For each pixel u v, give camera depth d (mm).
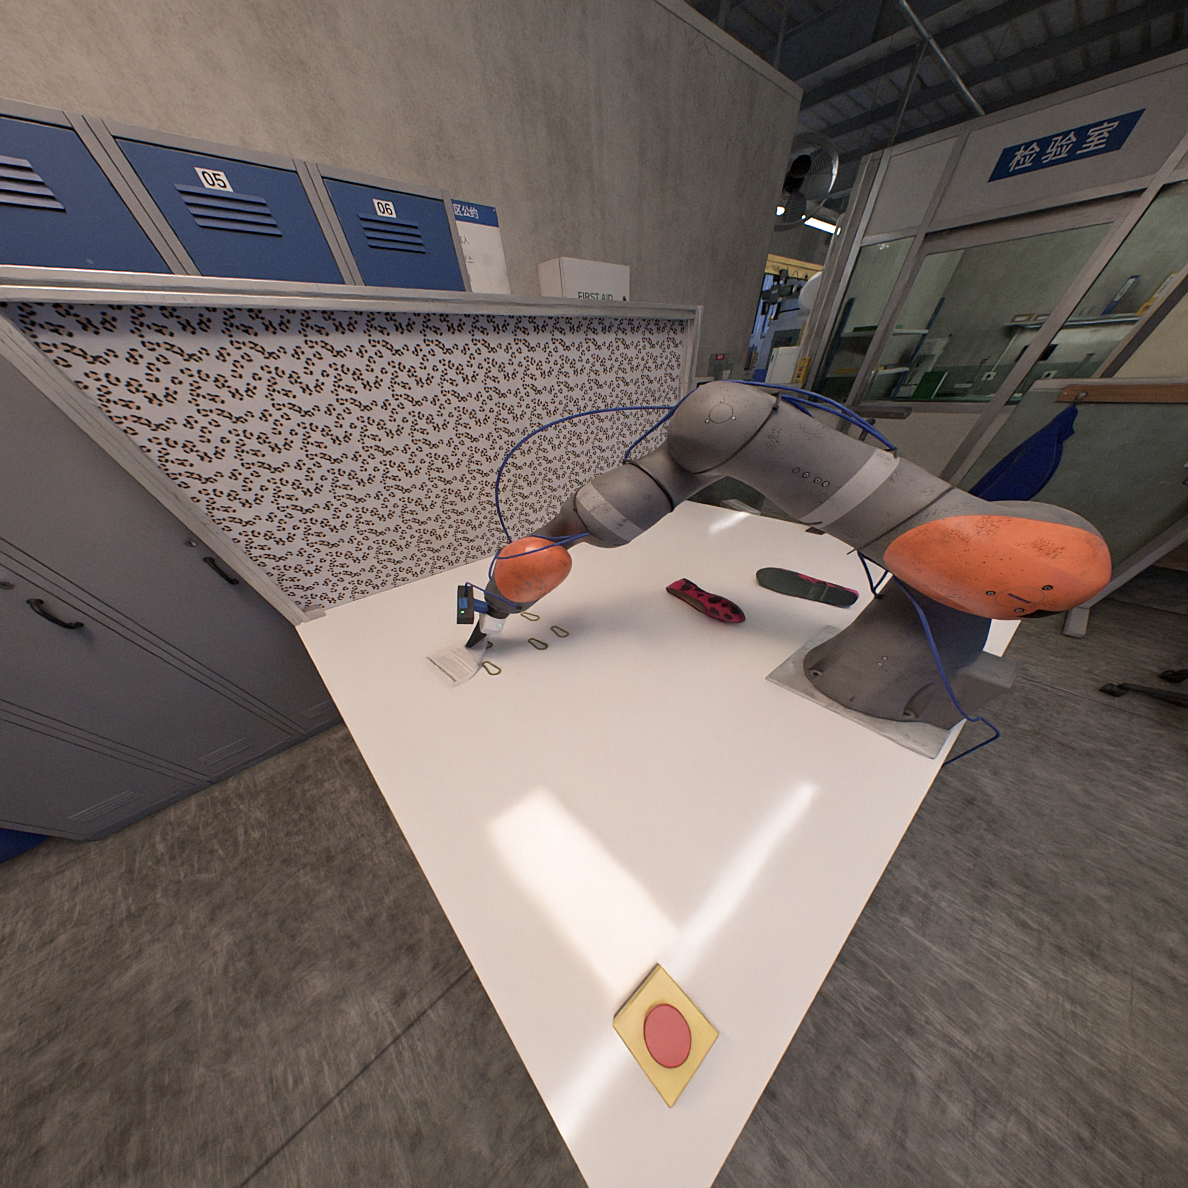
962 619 547
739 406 413
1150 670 1523
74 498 745
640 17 1207
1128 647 1641
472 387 965
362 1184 636
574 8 1102
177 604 944
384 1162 653
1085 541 389
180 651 1006
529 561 602
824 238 10229
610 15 1160
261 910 976
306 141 933
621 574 1157
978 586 417
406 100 997
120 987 863
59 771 980
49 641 834
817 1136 653
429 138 1061
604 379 1191
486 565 1259
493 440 1080
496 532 1273
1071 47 4418
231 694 1153
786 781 567
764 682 742
